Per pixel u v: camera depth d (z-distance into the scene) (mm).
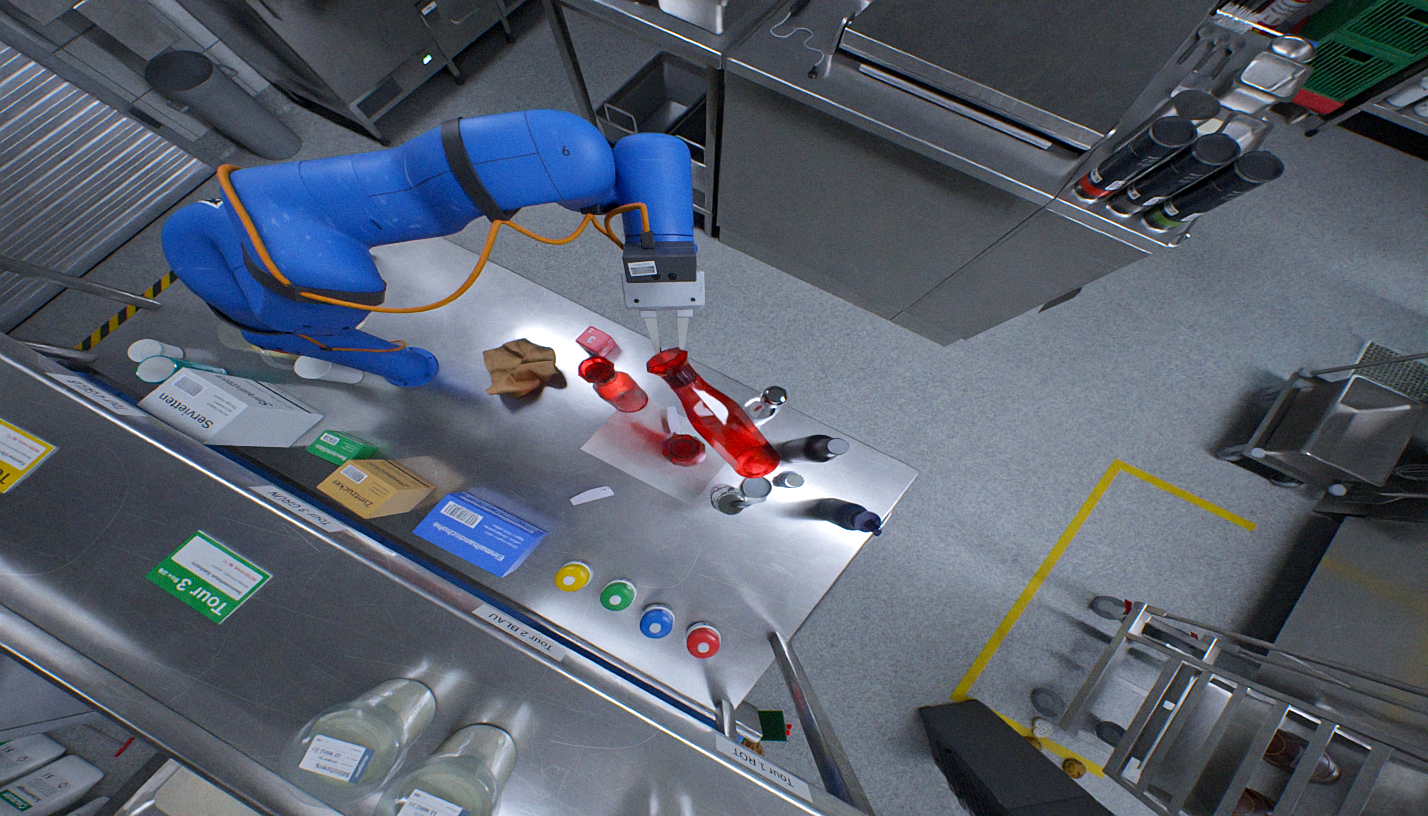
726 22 1033
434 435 862
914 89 1020
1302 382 1719
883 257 1474
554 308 917
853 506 725
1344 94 1944
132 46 1408
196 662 365
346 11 1533
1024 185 995
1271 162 810
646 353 901
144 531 384
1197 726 1248
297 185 311
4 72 1400
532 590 809
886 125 1019
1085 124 949
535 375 855
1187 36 1003
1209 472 1777
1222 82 1057
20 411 403
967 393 1825
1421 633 1272
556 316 914
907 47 982
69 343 1806
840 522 721
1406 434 1535
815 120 1097
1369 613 1382
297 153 1995
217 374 775
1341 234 2000
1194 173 836
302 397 872
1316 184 2050
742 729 800
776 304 1889
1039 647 1638
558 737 358
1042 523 1727
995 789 1187
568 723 360
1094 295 1921
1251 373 1863
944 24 996
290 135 1944
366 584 379
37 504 387
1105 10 1011
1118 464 1777
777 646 748
